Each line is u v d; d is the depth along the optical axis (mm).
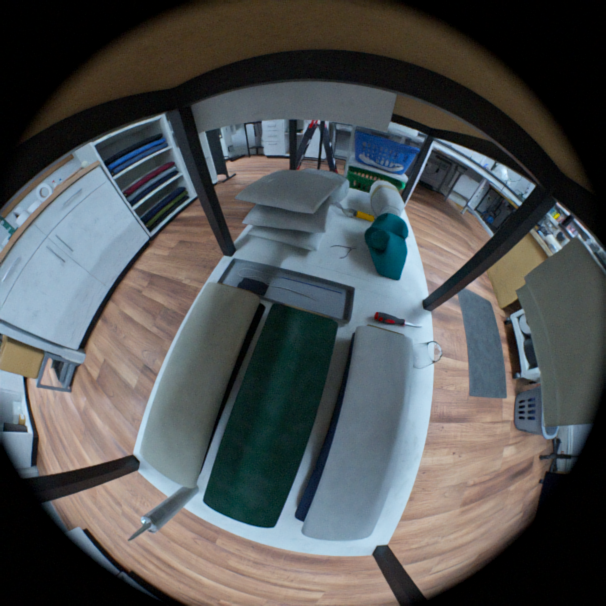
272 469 255
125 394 560
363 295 601
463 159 674
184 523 262
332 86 140
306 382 359
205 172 365
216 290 475
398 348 387
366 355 383
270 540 188
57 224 318
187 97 147
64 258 403
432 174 1848
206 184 394
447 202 1871
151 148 719
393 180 1174
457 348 693
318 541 185
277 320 429
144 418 360
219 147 1331
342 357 492
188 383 341
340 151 2223
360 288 616
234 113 216
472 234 1401
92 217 516
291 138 823
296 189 494
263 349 392
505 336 692
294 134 791
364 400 327
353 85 128
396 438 277
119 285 930
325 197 542
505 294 765
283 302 552
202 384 345
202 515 216
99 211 550
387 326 539
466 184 1548
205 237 1127
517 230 150
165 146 807
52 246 300
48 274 311
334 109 184
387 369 360
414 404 402
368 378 352
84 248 533
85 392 498
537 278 119
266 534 201
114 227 717
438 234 1249
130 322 775
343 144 2087
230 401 424
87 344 666
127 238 865
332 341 417
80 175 296
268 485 234
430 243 1151
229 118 228
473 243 1280
